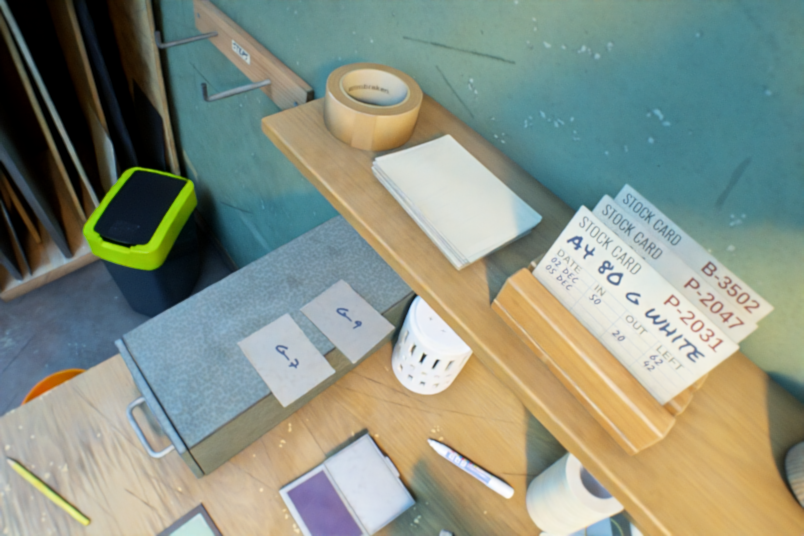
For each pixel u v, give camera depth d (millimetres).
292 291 626
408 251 446
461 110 597
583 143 480
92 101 1560
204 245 1910
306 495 572
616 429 342
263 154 1149
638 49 393
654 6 367
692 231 422
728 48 336
